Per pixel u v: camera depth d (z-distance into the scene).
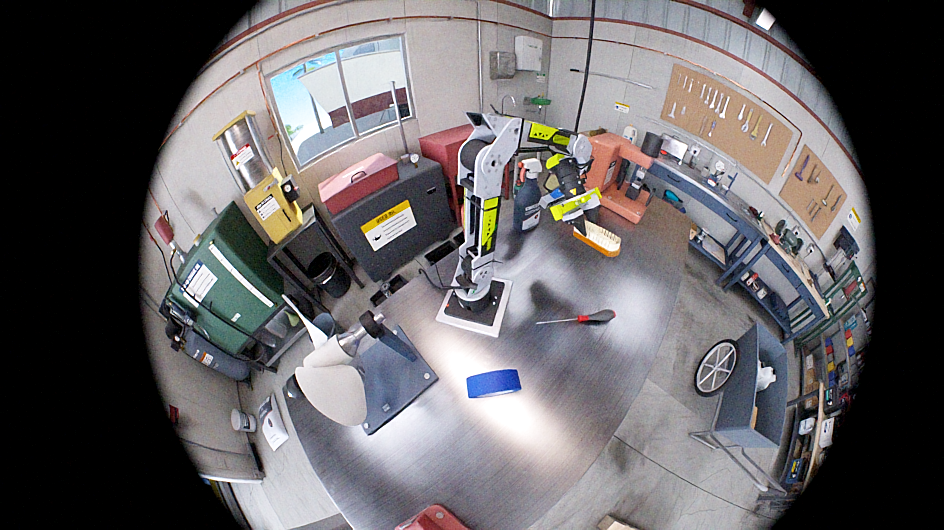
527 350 0.518
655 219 0.903
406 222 1.552
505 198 2.505
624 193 0.945
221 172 0.415
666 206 1.001
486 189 0.324
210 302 0.411
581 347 0.521
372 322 0.314
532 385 0.462
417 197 1.496
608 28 1.190
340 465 0.277
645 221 0.884
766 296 1.332
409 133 1.596
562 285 0.646
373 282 1.715
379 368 0.454
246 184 0.544
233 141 0.321
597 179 0.879
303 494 0.445
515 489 0.302
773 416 0.396
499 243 0.758
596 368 0.483
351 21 0.483
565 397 0.441
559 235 0.791
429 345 0.519
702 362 1.156
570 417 0.409
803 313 0.857
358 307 1.546
